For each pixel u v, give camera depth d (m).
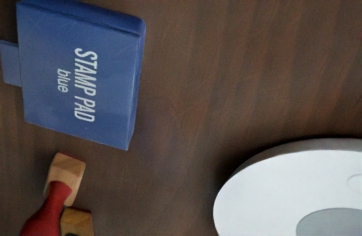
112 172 0.512
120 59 0.394
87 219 0.554
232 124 0.437
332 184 0.428
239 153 0.457
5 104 0.483
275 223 0.477
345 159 0.407
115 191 0.531
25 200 0.577
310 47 0.374
